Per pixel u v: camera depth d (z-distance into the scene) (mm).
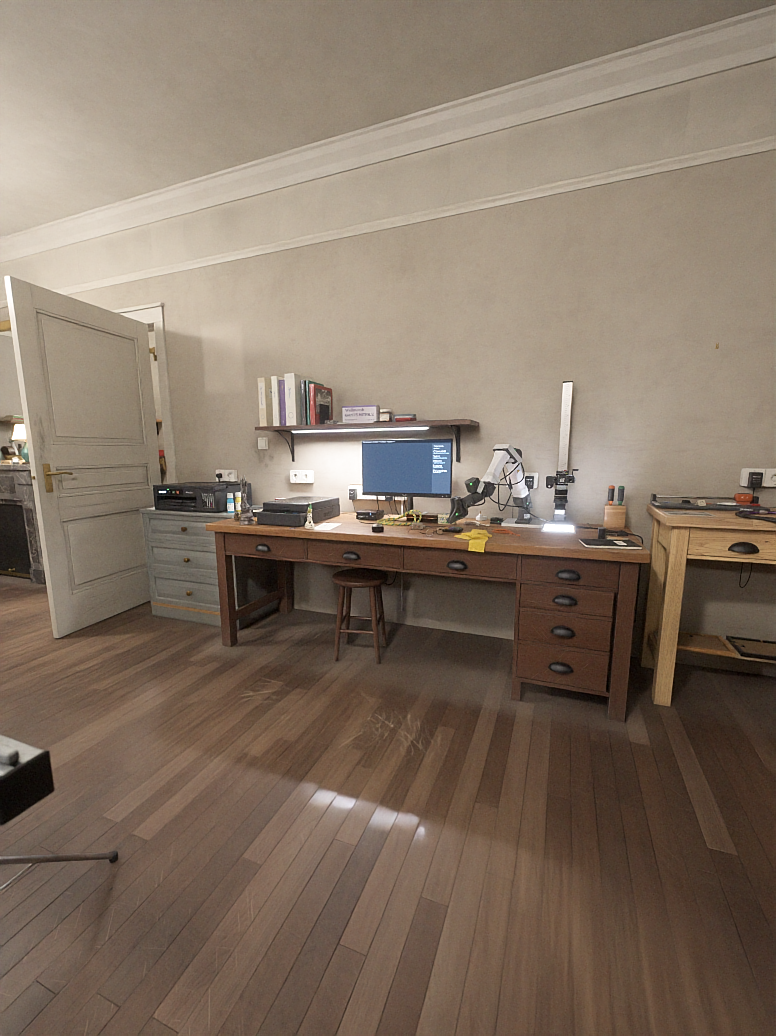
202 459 3439
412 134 2463
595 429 2408
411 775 1607
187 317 3282
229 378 3230
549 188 2297
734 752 1717
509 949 1044
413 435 2788
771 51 1914
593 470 2443
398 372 2761
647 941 1058
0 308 4025
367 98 2293
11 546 4201
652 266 2203
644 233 2194
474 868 1247
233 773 1624
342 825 1394
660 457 2317
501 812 1439
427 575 2901
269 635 2848
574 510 2511
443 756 1706
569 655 1957
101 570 3092
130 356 3253
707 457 2242
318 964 1016
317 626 2989
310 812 1445
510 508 2639
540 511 2579
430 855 1288
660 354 2247
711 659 2376
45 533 2701
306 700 2098
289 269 2922
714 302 2135
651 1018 915
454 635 2826
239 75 2148
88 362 2935
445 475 2488
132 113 2382
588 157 2229
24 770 599
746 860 1265
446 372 2653
